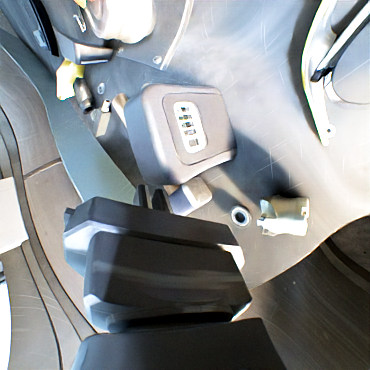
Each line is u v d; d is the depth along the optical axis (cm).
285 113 16.7
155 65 24.5
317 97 12.4
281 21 12.6
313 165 16.5
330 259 76.7
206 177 28.2
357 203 13.4
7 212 36.8
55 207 47.4
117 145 42.1
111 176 42.7
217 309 6.4
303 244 20.2
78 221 8.9
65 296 32.7
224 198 27.3
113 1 15.2
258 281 27.9
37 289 30.4
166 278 7.8
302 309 50.6
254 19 13.7
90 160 43.4
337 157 13.5
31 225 39.4
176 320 6.1
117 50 30.0
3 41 77.0
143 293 6.5
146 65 27.1
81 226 8.5
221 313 6.6
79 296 35.0
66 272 37.5
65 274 37.0
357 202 13.4
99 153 46.0
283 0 12.4
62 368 25.5
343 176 13.6
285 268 23.3
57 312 28.7
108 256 7.6
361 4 10.8
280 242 23.0
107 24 16.2
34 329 26.7
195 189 26.9
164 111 15.6
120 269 7.3
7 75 84.1
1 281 33.6
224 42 16.6
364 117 11.5
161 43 21.4
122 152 41.6
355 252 76.1
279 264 24.0
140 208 11.0
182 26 18.0
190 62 21.7
